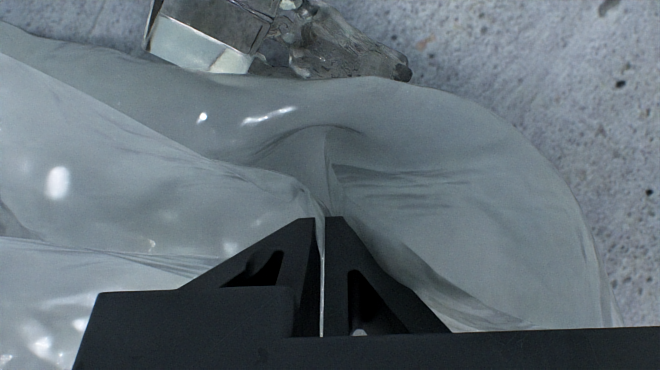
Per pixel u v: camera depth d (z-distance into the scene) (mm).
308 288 107
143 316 83
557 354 74
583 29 205
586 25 205
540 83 208
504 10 206
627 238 213
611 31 204
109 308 85
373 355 76
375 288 114
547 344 75
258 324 81
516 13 206
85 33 215
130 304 85
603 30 205
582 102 208
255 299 84
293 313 84
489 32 207
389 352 76
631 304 216
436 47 208
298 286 97
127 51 215
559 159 211
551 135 210
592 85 207
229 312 83
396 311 109
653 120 207
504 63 208
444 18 207
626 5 203
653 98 206
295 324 85
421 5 207
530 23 206
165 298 85
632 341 74
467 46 208
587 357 73
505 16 206
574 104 208
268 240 118
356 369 75
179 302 84
